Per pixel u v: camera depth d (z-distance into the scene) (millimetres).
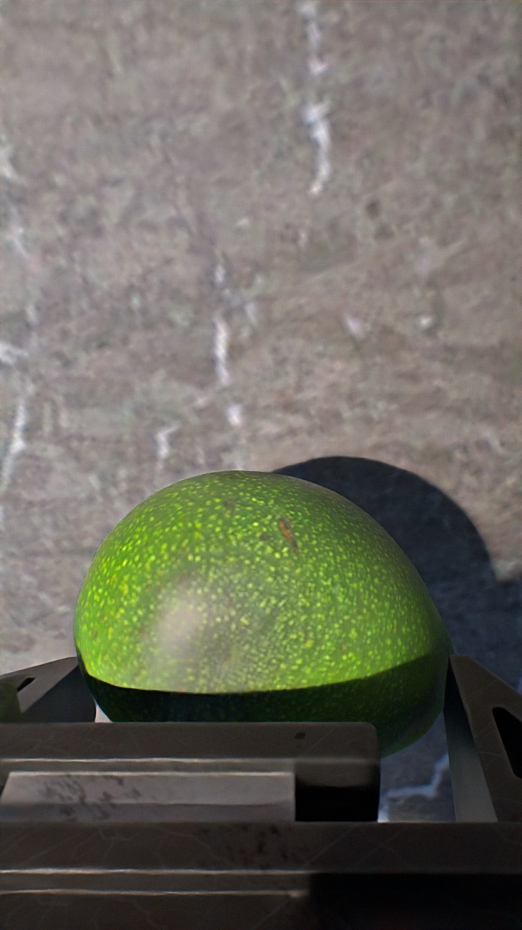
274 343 211
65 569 241
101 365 213
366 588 142
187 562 134
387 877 95
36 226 197
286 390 216
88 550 238
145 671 133
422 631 155
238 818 105
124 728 116
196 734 115
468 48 180
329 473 228
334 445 224
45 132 188
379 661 142
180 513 141
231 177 192
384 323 208
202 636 131
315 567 137
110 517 233
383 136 188
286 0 176
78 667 164
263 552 135
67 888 98
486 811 137
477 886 96
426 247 200
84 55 180
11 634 252
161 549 136
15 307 206
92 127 187
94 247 199
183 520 139
